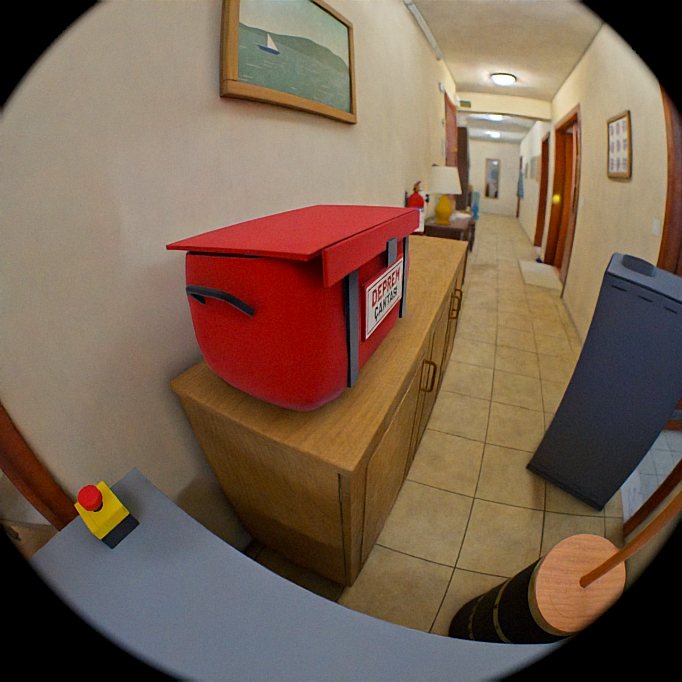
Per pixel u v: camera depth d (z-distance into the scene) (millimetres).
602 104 1338
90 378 401
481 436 1339
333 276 355
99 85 282
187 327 592
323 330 401
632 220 1197
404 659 169
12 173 210
